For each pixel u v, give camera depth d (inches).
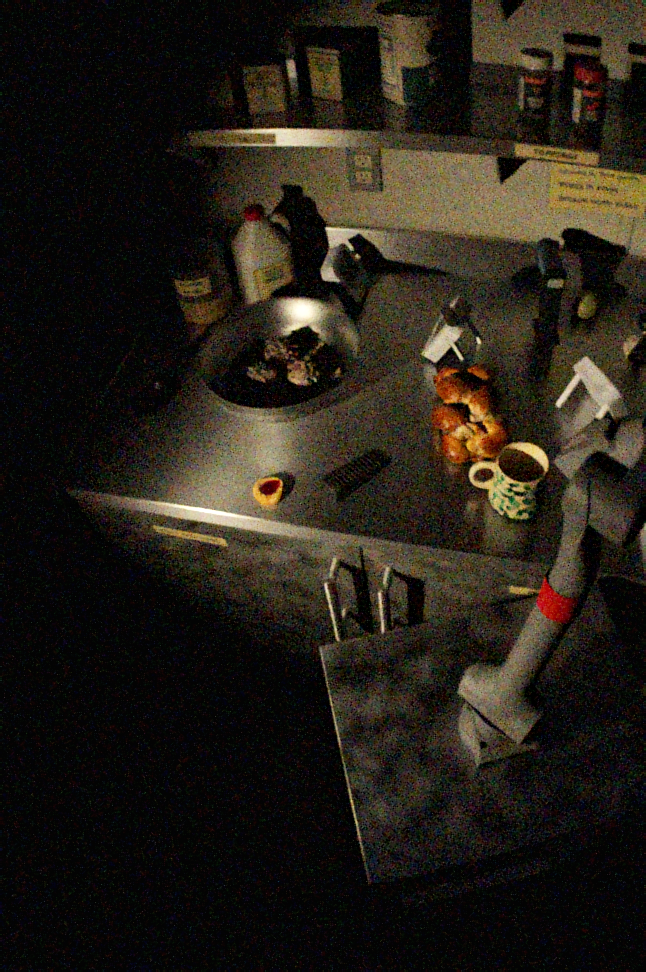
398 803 35.89
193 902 64.28
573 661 39.54
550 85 41.01
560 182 52.24
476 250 59.20
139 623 84.22
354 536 47.01
